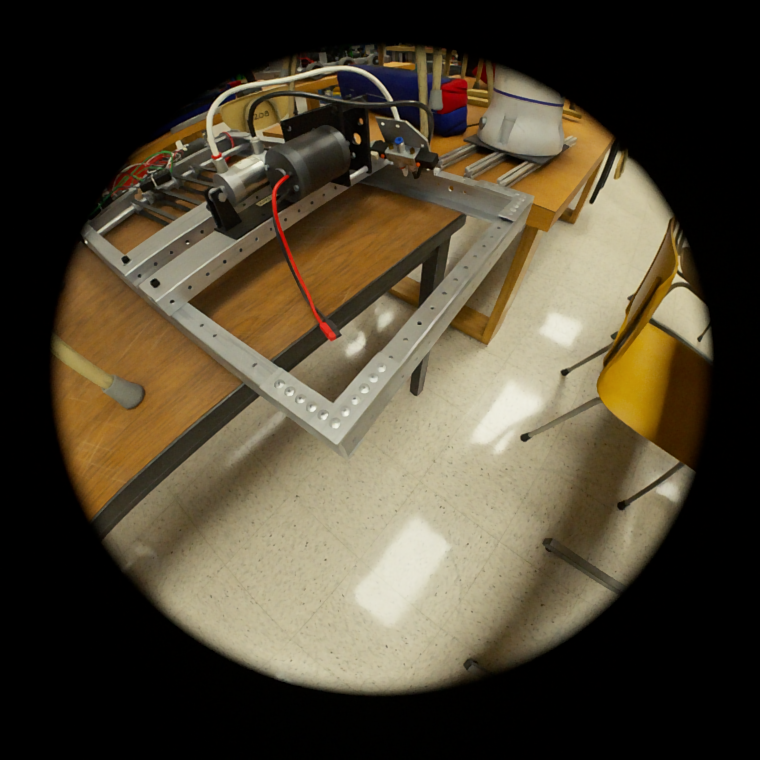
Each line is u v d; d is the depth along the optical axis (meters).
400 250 0.420
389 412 1.077
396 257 0.412
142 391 0.305
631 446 0.957
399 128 0.374
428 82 0.580
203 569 0.812
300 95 0.260
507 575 0.782
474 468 0.957
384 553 0.834
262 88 1.297
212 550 0.844
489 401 1.083
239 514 0.904
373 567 0.815
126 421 0.291
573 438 0.990
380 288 0.409
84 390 0.315
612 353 0.616
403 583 0.788
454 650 0.684
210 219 0.366
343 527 0.878
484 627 0.712
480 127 0.573
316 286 0.387
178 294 0.297
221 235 0.334
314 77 1.254
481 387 1.116
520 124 0.507
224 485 0.955
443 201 0.486
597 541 0.806
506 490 0.913
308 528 0.879
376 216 0.472
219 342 0.277
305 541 0.858
